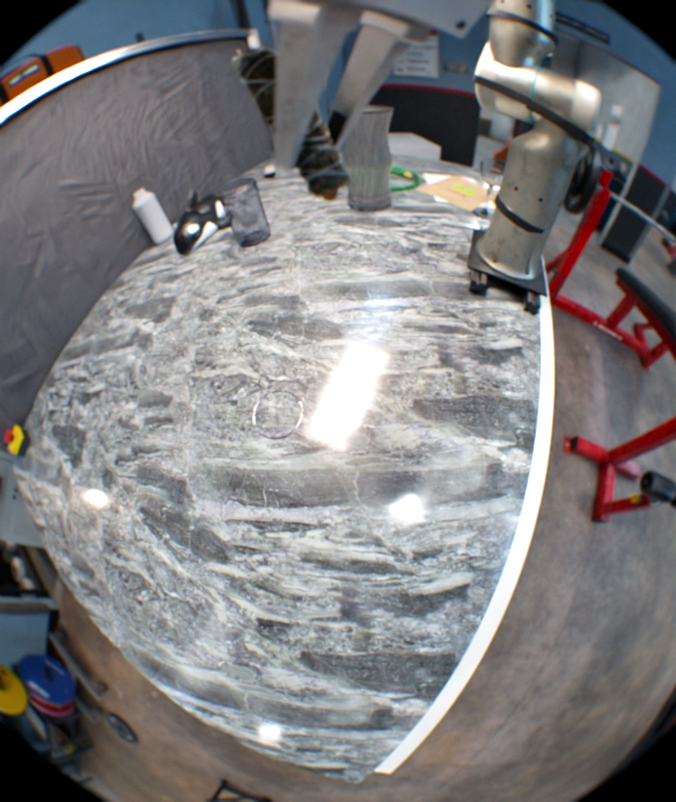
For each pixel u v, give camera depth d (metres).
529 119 0.203
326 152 0.124
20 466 0.406
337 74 1.483
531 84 0.137
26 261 0.346
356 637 0.255
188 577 0.301
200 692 0.204
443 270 0.517
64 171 0.312
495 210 0.395
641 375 1.226
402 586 0.283
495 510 0.311
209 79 0.495
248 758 0.445
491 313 0.456
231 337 0.486
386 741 0.157
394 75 1.425
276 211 0.714
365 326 0.464
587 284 1.653
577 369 1.319
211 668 0.230
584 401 1.223
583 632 0.641
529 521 0.297
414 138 1.237
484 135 4.357
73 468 0.393
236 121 0.762
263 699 0.207
